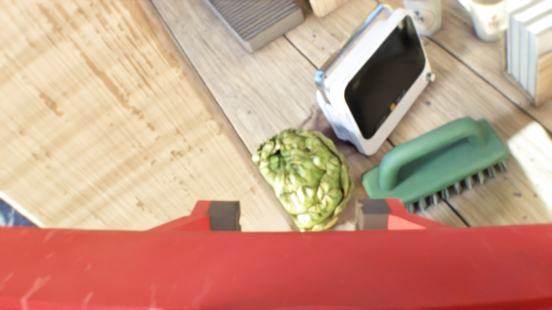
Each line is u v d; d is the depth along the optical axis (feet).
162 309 0.278
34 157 0.556
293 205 1.799
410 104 2.181
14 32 0.453
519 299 0.275
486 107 2.047
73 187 0.611
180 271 0.322
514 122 1.954
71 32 0.485
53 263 0.328
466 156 1.791
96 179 0.621
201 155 0.679
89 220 0.658
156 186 0.677
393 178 1.773
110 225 0.682
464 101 2.106
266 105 2.512
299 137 1.900
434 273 0.313
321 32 2.704
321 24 2.745
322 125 2.307
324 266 0.328
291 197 1.793
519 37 1.836
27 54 0.475
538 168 1.797
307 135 1.909
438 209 1.859
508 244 0.347
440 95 2.171
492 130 1.816
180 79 0.586
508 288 0.288
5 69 0.472
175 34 3.213
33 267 0.321
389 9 2.022
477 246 0.347
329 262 0.333
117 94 0.559
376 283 0.304
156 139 0.626
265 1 2.912
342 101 1.860
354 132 1.974
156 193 0.685
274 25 2.731
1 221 7.489
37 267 0.321
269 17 2.805
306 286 0.303
